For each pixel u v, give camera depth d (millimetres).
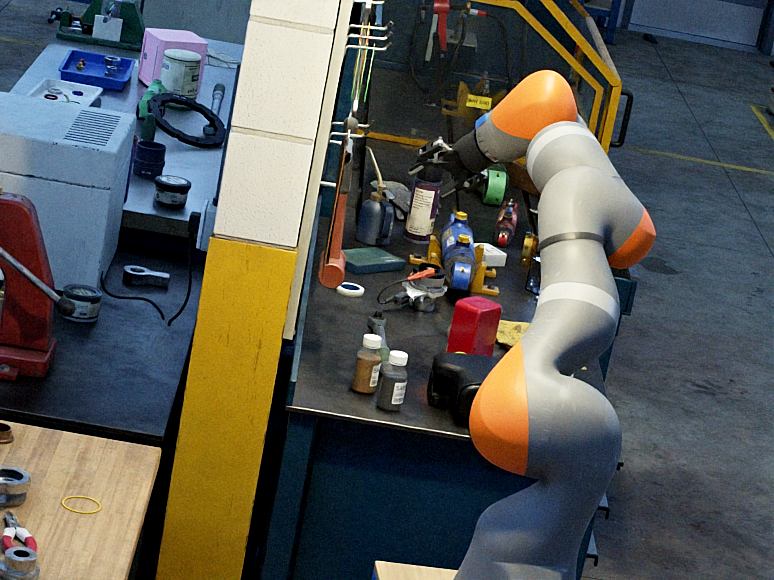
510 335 4547
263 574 4093
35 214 4123
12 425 3744
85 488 3549
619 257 3666
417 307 4637
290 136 3795
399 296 4579
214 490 3989
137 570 4088
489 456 3438
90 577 3242
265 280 3866
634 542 5962
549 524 3435
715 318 8151
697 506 6299
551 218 3600
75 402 4060
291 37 3739
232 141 3795
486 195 5782
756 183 10440
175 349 4434
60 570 3246
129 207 5059
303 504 4236
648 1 14127
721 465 6659
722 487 6481
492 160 4068
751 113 12086
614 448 3421
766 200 10138
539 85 3956
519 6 6186
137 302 4671
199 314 3886
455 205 5808
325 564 4145
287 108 3776
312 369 4171
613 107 6253
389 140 6307
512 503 3492
